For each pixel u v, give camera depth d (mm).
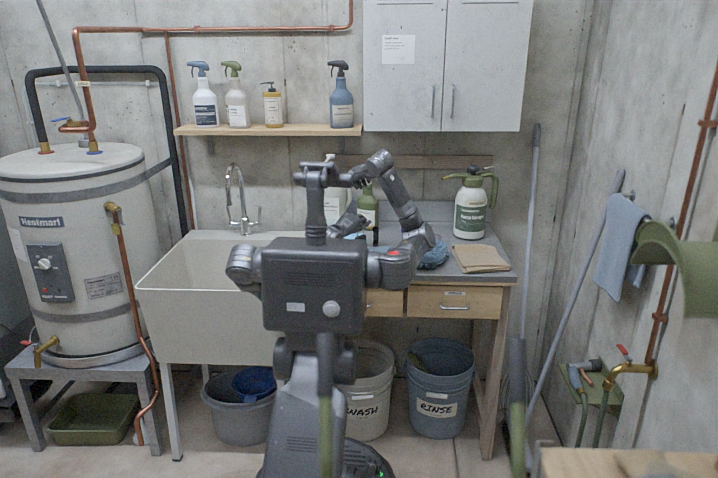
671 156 1443
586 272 1868
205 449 2270
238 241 2289
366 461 1876
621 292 1739
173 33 2142
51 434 2361
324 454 884
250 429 2243
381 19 1833
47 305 2001
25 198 1825
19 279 2498
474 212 2098
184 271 2300
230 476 2131
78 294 1978
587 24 2044
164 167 2269
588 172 2040
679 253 1096
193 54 2170
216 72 2192
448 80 1899
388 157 1649
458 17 1816
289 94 2211
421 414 2289
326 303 1407
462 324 2594
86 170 1847
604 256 1662
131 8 2114
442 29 1834
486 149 2254
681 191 1391
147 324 1924
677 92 1417
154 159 2354
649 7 1577
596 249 1952
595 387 1801
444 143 2254
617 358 1762
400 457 2219
